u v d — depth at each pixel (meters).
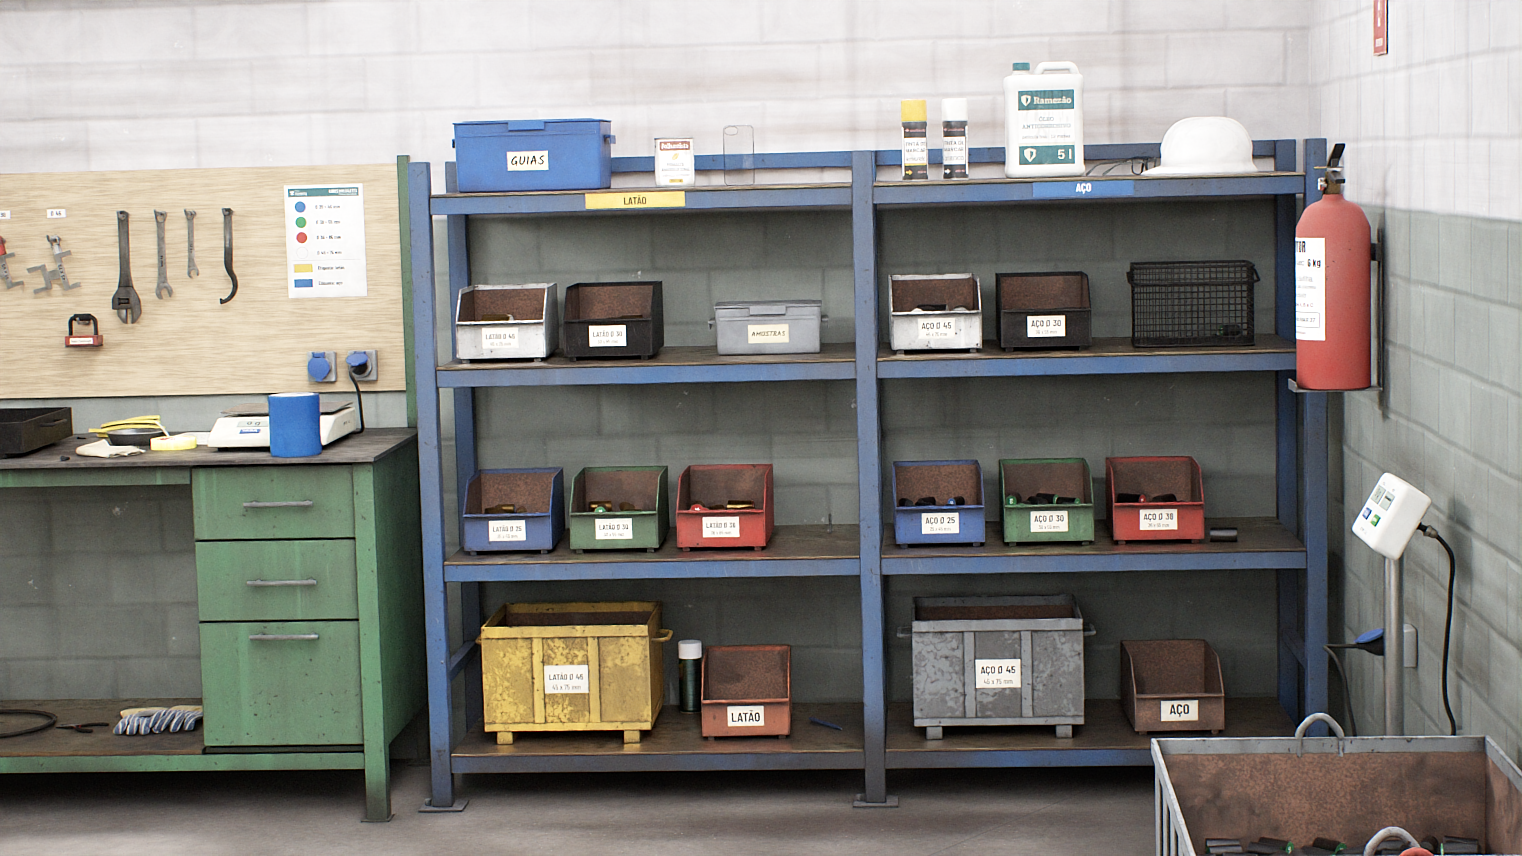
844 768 6.424
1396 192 5.519
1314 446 6.266
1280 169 6.706
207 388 6.969
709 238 6.870
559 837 6.198
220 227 6.922
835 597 6.947
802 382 6.894
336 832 6.300
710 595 6.968
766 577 6.953
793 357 6.406
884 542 6.568
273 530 6.344
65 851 6.189
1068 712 6.470
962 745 6.427
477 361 6.547
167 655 7.078
